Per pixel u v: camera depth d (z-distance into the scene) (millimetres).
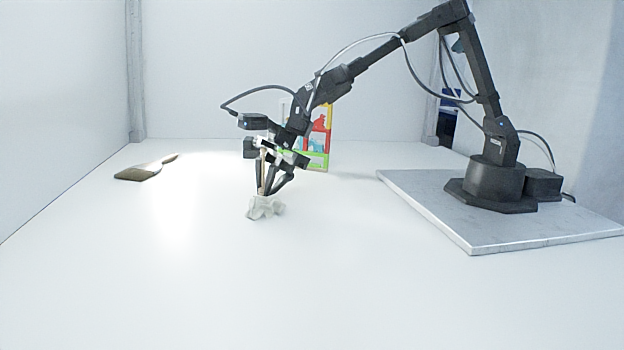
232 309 367
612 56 687
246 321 351
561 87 810
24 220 499
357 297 402
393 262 484
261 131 1228
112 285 384
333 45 1187
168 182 740
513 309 385
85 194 639
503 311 382
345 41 1191
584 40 732
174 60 1091
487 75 640
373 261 484
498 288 428
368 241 541
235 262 459
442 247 533
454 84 3070
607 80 704
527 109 927
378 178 867
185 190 702
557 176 733
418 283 436
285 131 649
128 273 411
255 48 1135
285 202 677
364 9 1170
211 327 337
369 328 352
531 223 598
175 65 1097
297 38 1154
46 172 573
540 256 512
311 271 451
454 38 2931
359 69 634
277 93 1198
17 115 480
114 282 390
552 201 718
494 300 403
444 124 3174
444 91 2517
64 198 611
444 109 2320
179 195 673
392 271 461
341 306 385
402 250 518
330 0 1137
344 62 1214
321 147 871
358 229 581
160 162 841
